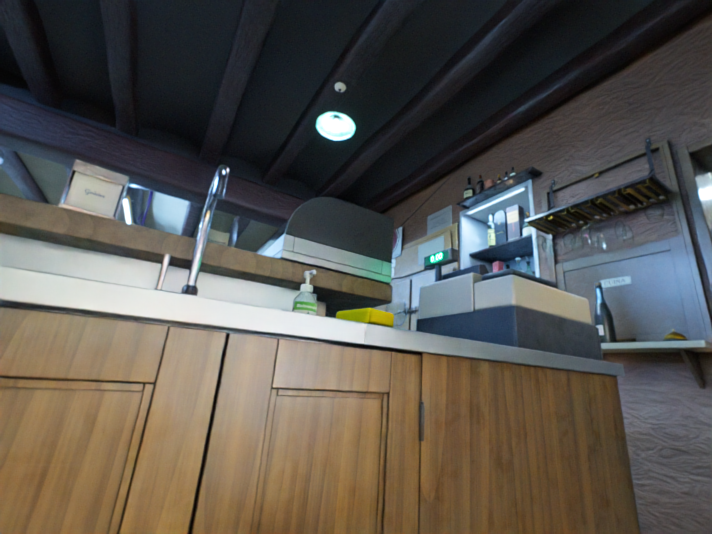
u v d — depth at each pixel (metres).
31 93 2.814
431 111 2.600
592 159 2.205
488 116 2.789
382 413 0.483
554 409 0.694
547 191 2.395
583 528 0.659
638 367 1.762
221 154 3.564
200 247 0.728
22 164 3.980
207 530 0.342
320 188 4.048
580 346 0.837
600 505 0.705
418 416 0.510
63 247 0.712
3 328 0.297
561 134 2.437
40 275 0.309
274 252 0.951
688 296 1.637
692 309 1.614
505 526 0.554
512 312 0.734
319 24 2.197
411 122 2.727
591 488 0.701
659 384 1.676
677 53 1.922
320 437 0.431
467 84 2.353
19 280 0.301
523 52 2.287
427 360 0.543
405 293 3.522
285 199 3.899
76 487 0.304
